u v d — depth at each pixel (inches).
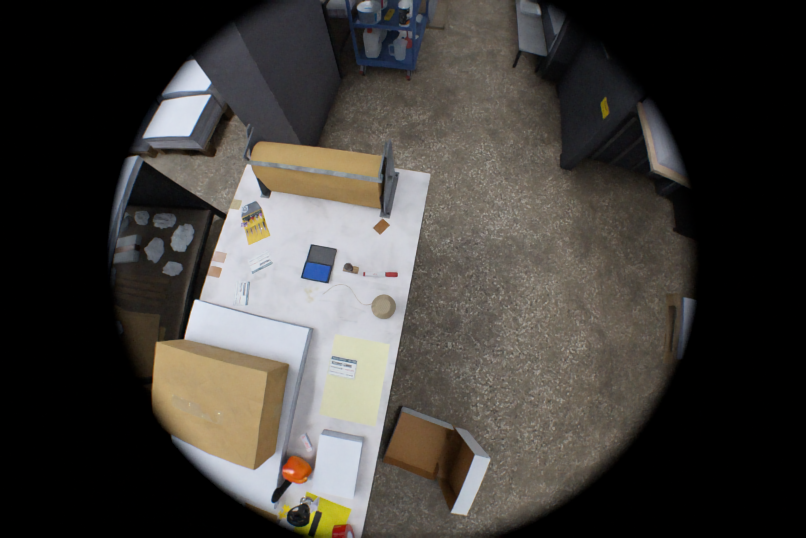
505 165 83.68
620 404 65.46
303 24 59.68
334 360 36.66
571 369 68.46
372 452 33.71
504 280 74.74
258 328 35.98
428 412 66.62
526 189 81.56
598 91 63.64
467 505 48.08
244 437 27.41
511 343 70.55
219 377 28.96
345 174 35.33
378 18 73.44
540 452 63.31
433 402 67.22
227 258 40.54
